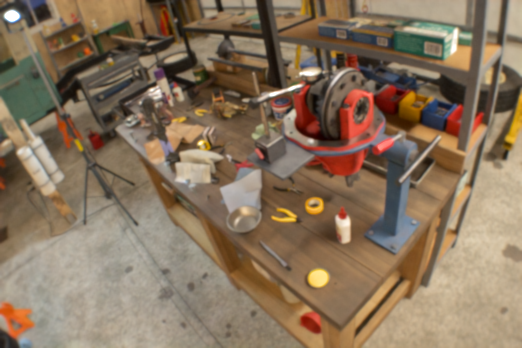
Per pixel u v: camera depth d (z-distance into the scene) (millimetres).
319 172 1259
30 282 2177
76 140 2221
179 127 1762
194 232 2071
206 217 1211
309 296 854
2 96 2840
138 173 3114
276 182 1260
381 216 1013
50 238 2567
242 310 1783
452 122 1242
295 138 875
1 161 3987
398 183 698
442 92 2491
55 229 2656
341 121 817
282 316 1509
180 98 2058
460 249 1786
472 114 980
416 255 1397
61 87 4380
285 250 996
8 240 2646
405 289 1515
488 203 2001
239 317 1750
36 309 1959
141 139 1763
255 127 1617
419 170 1155
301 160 813
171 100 2023
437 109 1452
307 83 813
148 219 2550
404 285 1519
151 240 2356
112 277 2122
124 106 2330
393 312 1590
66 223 2697
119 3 6674
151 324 1786
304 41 1421
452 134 1276
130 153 3466
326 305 822
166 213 2570
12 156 4244
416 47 1056
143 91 2552
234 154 1464
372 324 1398
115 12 6702
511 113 2758
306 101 918
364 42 1247
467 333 1385
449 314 1494
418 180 1116
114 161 3402
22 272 2277
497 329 1348
